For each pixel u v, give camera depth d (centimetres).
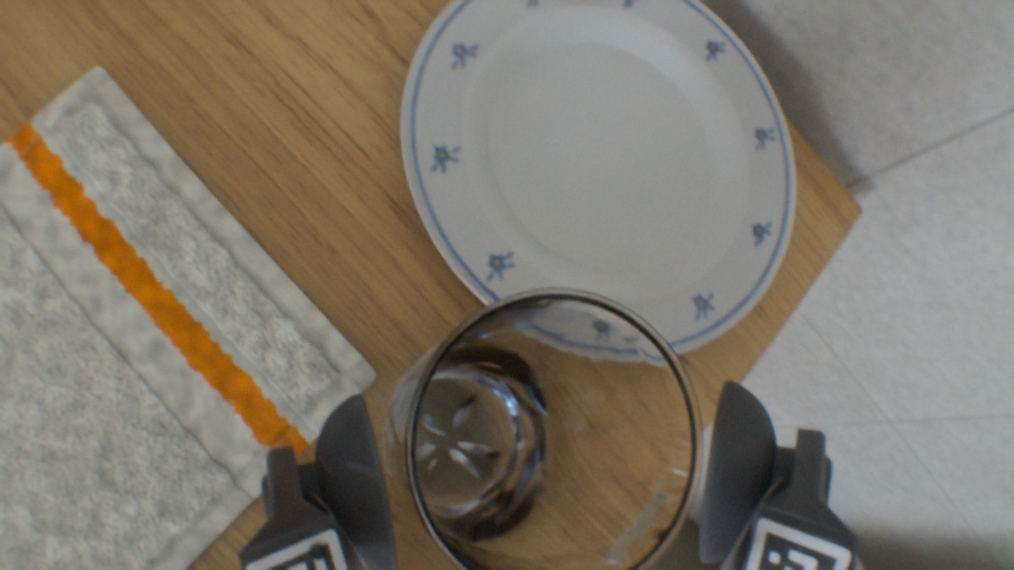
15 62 28.2
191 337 28.2
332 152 31.4
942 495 55.8
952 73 30.5
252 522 28.1
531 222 32.5
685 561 111.9
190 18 30.6
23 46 28.4
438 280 31.7
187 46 30.4
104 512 26.2
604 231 33.4
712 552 14.5
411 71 30.9
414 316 31.1
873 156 38.1
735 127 35.1
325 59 32.0
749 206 34.4
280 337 29.2
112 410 27.0
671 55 35.2
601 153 34.0
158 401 27.5
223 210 29.4
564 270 31.8
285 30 31.7
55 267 27.2
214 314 28.6
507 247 31.0
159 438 27.3
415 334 31.0
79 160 28.1
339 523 14.8
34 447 25.9
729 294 33.2
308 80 31.6
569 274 31.7
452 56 31.6
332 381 29.4
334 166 31.3
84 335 27.1
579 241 33.0
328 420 15.9
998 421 44.4
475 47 32.0
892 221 40.3
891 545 69.1
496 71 32.7
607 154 34.1
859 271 45.6
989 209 34.2
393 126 32.3
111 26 29.6
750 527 13.3
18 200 27.1
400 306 31.1
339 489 14.7
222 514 27.4
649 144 34.8
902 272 42.6
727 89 35.3
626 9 34.6
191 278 28.6
